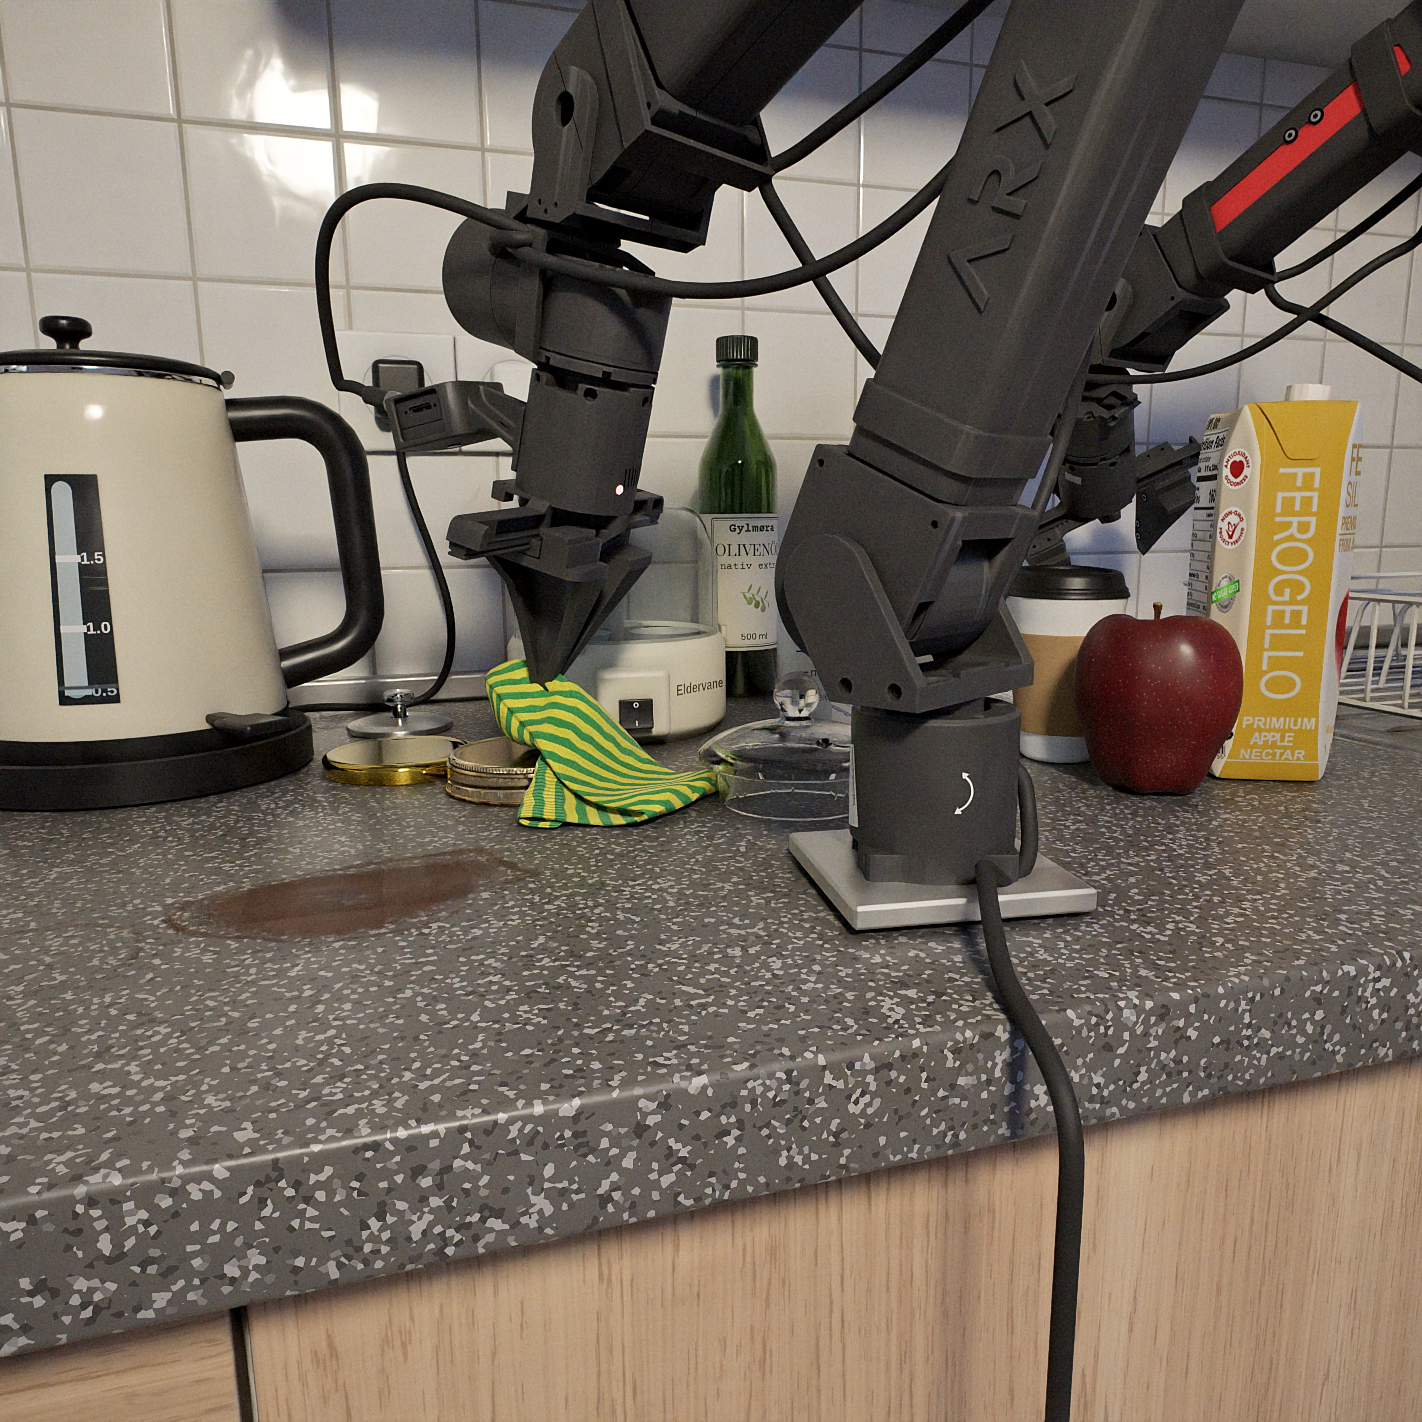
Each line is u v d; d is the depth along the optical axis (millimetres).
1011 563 387
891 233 391
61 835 479
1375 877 409
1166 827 477
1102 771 539
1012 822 381
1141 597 1022
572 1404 318
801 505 379
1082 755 596
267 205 739
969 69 877
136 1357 275
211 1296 239
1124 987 316
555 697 533
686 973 328
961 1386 364
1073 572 603
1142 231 690
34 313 708
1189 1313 393
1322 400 520
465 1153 251
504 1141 254
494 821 495
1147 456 851
